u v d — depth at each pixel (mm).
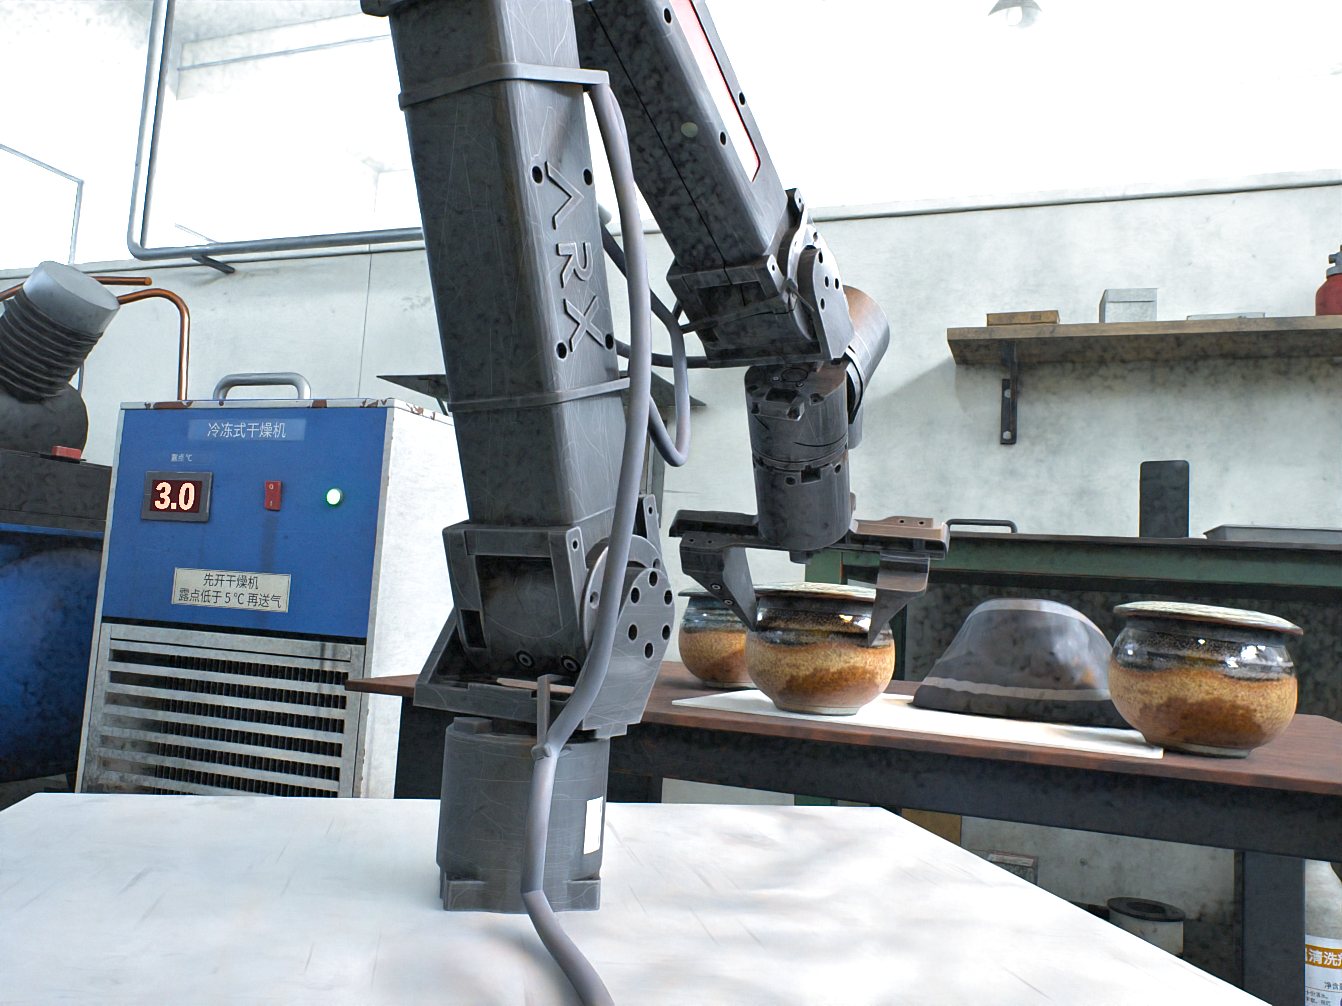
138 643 1455
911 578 622
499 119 345
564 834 361
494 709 374
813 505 600
